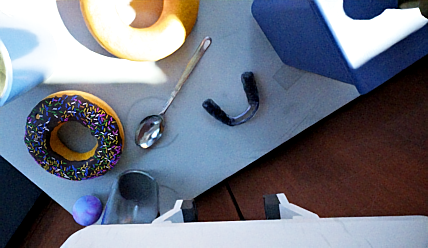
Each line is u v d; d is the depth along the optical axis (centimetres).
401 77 28.0
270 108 26.6
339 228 11.0
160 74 24.8
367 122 26.3
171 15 20.0
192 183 30.3
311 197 23.9
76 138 27.4
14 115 26.1
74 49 23.6
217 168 29.5
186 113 26.6
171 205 31.6
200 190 30.7
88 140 27.5
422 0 11.4
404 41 14.0
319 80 25.5
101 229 14.9
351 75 14.9
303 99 26.3
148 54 21.1
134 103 26.0
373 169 22.1
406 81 27.1
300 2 14.5
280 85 25.6
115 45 20.6
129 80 25.0
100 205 29.0
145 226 14.4
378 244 9.7
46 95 25.4
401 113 24.6
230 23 23.0
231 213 28.9
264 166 31.3
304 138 30.5
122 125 26.9
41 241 60.6
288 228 11.7
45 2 21.9
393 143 22.7
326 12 13.3
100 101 23.9
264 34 23.5
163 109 24.8
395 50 14.2
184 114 26.6
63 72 24.5
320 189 23.9
